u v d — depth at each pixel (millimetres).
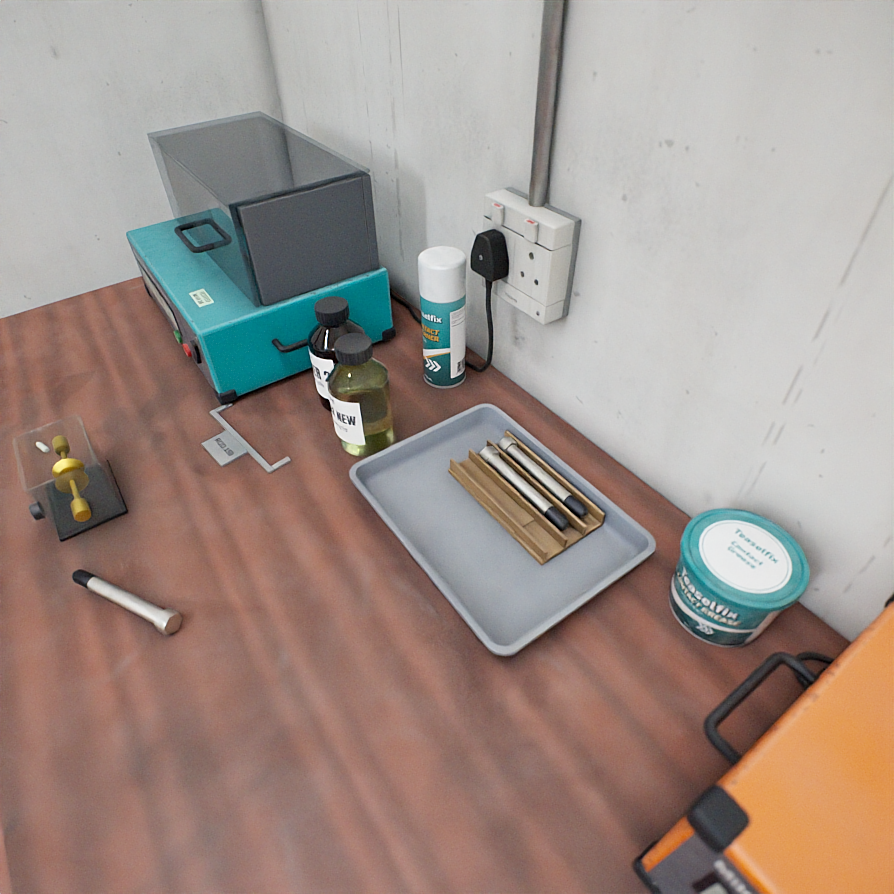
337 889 441
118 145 1065
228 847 462
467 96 717
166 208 1175
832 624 593
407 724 531
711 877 342
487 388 885
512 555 659
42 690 557
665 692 547
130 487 750
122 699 550
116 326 1034
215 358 807
